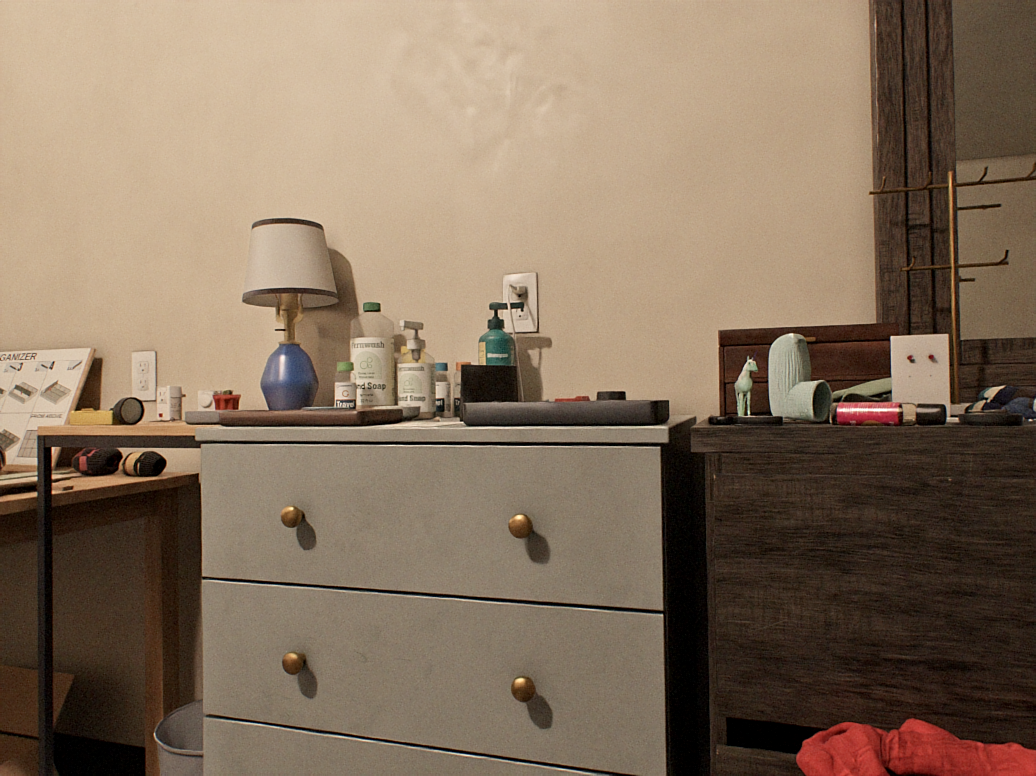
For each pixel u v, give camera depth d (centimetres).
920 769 62.7
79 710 171.9
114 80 170.6
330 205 152.4
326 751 95.6
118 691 168.3
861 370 99.2
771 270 125.5
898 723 71.4
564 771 85.8
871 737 66.2
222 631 100.9
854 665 72.7
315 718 96.2
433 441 91.4
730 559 76.4
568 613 85.9
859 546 72.6
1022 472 69.8
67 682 155.5
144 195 167.5
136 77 168.6
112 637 169.0
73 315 173.7
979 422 72.4
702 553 128.6
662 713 82.4
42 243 176.9
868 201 121.0
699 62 129.6
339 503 95.4
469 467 89.9
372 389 135.8
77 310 173.3
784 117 125.1
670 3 131.3
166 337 165.2
